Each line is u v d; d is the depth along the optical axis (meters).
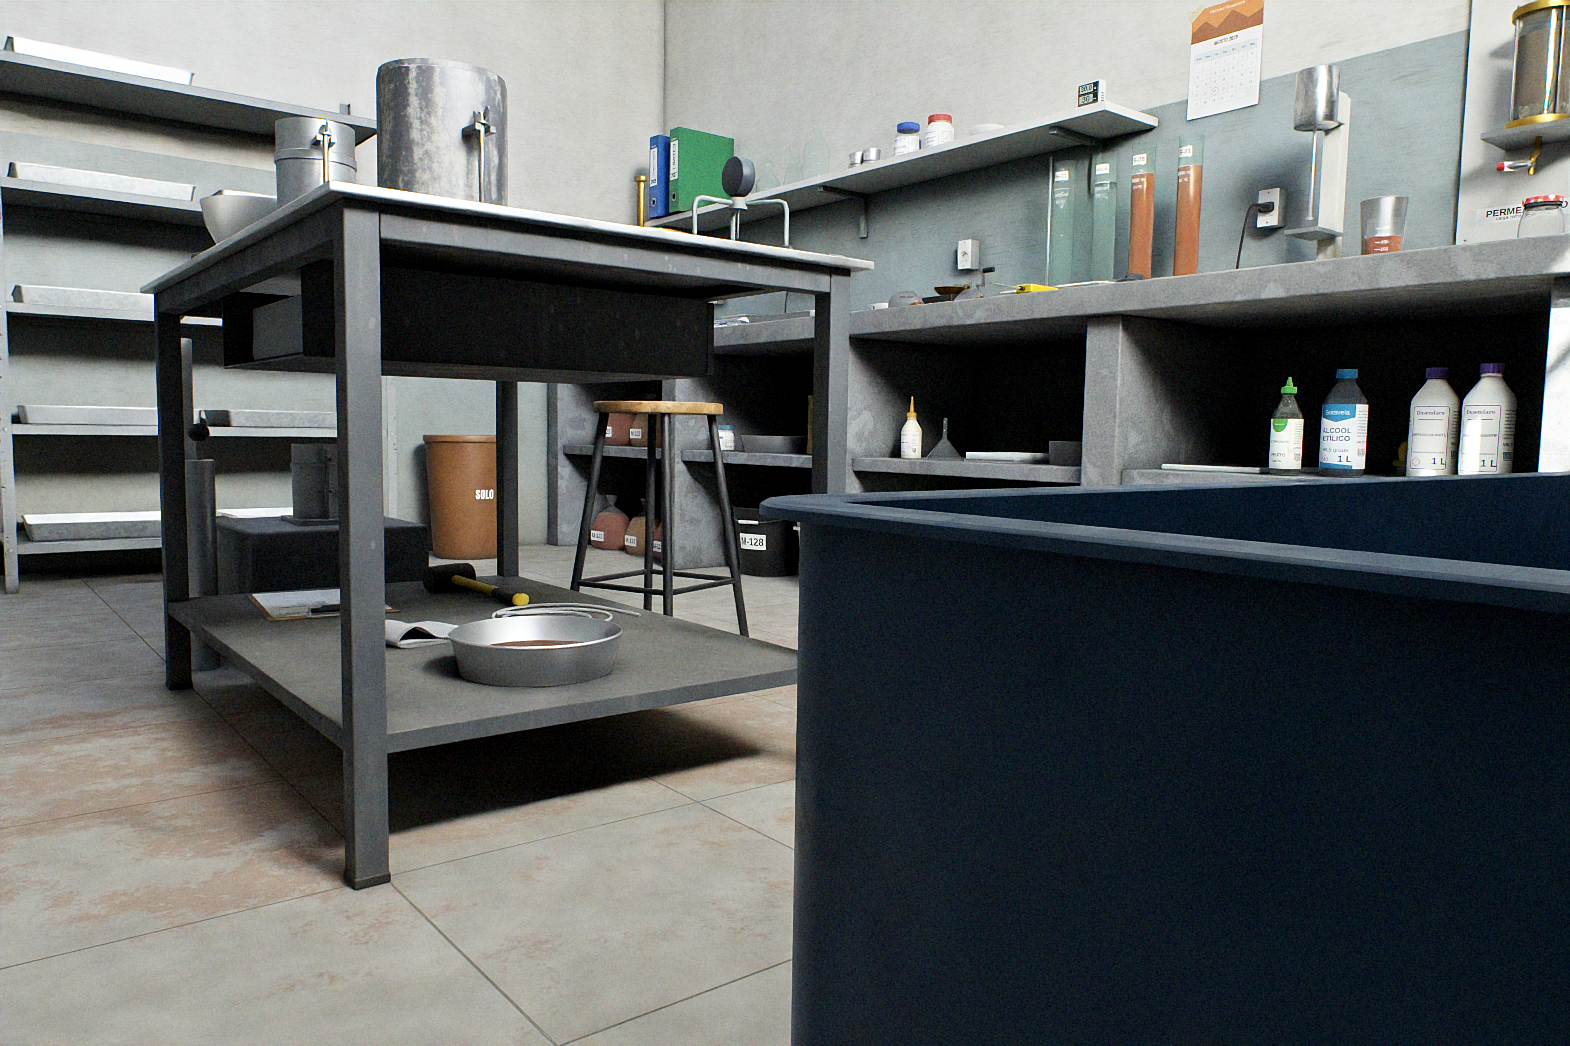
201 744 1.821
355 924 1.176
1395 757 0.186
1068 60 3.398
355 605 1.234
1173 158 3.132
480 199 1.351
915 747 0.277
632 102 5.105
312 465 2.576
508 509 2.598
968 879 0.265
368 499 1.234
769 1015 1.007
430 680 1.536
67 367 3.810
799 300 4.474
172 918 1.183
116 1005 1.005
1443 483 0.610
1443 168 2.584
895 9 3.976
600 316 1.797
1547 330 2.406
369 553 1.240
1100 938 0.235
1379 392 2.688
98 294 3.482
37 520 3.726
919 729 0.276
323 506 2.596
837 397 1.660
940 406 3.610
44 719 1.955
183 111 3.836
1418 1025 0.185
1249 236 2.964
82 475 3.863
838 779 0.302
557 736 1.903
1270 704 0.203
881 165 3.698
